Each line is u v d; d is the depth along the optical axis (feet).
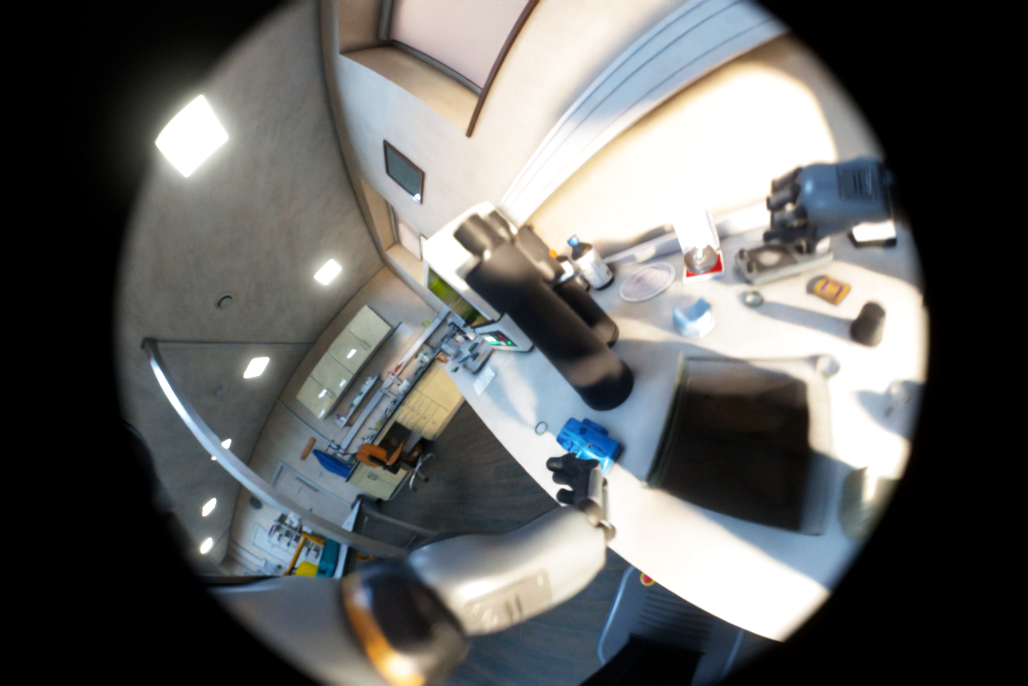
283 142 1.068
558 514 0.233
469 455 5.713
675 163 0.815
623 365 0.865
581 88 0.699
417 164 2.062
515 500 3.303
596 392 0.811
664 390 0.706
